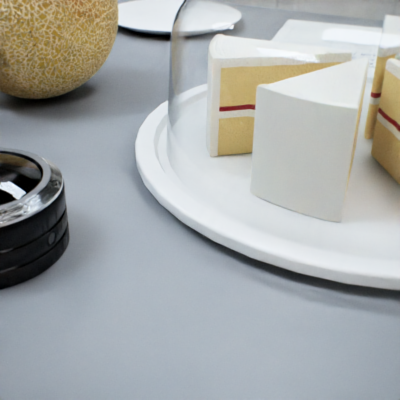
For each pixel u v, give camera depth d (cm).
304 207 35.3
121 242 34.8
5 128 48.7
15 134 47.7
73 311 29.5
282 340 28.0
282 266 31.5
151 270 32.5
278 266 31.7
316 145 33.2
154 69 62.5
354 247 32.8
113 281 31.6
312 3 209.5
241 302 30.3
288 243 32.1
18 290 30.9
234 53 39.7
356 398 25.1
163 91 56.8
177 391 25.3
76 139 47.1
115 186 40.6
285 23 79.9
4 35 46.0
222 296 30.7
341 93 33.3
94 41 49.8
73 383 25.5
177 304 30.1
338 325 29.0
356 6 203.9
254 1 218.1
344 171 33.2
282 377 26.0
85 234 35.4
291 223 34.8
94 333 28.2
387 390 25.5
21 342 27.6
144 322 28.9
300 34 75.1
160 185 37.4
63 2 46.6
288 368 26.5
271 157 35.3
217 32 75.7
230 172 40.2
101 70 61.9
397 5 198.4
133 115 51.5
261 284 31.6
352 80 35.3
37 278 31.7
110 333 28.2
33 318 29.0
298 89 33.8
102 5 49.6
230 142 41.9
